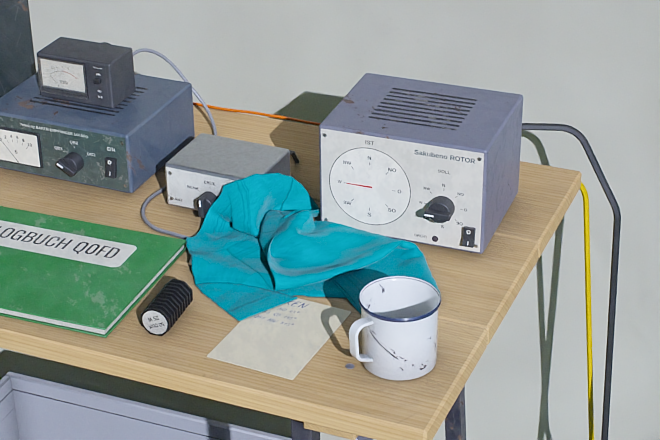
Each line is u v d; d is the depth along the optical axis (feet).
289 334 5.551
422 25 7.220
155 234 6.131
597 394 7.808
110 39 7.998
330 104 7.605
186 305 5.659
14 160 6.632
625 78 6.940
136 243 6.069
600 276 7.472
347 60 7.453
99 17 7.958
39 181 6.632
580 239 7.414
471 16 7.104
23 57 7.146
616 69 6.936
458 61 7.238
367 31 7.342
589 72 6.992
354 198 6.094
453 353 5.437
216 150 6.398
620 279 7.442
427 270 5.859
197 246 6.068
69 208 6.414
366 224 6.131
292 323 5.615
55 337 5.554
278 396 5.226
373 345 5.256
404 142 5.892
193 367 5.378
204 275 5.878
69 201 6.468
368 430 5.130
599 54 6.932
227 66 7.761
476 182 5.860
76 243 6.074
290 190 6.293
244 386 5.274
